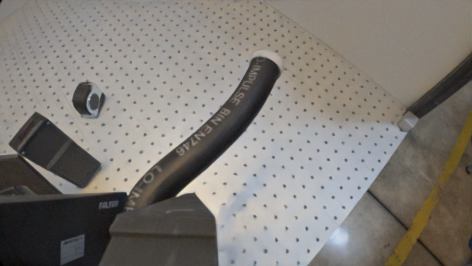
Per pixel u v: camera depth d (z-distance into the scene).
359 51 0.511
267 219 0.391
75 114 0.456
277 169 0.430
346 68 0.543
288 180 0.422
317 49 0.563
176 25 0.576
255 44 0.562
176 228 0.053
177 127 0.456
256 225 0.387
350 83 0.524
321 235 0.384
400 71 0.464
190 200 0.097
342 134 0.467
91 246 0.102
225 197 0.404
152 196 0.130
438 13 0.340
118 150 0.429
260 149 0.445
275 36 0.574
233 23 0.587
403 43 0.423
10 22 0.575
